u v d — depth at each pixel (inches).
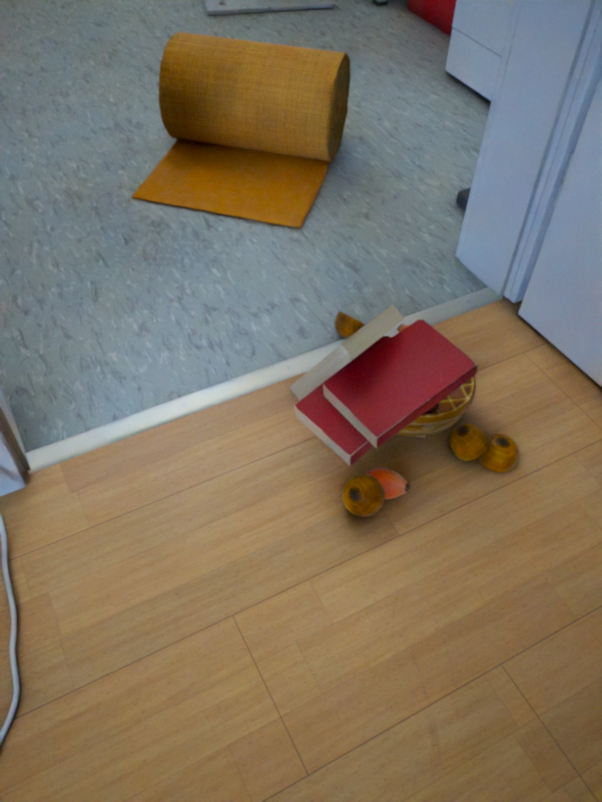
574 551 34.63
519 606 32.67
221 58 53.67
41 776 27.63
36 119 62.76
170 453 38.25
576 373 42.77
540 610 32.55
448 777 27.83
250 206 53.94
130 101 65.32
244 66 53.30
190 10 80.26
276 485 36.97
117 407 40.39
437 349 36.61
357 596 32.88
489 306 46.78
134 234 51.52
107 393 41.09
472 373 36.16
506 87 40.06
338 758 28.23
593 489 37.11
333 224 52.75
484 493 36.83
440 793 27.45
